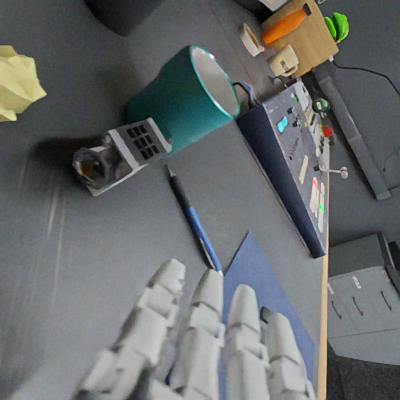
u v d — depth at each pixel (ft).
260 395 0.304
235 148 1.745
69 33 0.978
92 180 0.661
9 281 0.559
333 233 7.727
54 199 0.699
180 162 1.204
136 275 0.801
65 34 0.961
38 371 0.539
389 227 7.151
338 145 6.900
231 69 2.354
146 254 0.860
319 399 1.344
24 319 0.554
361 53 6.093
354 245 7.306
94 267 0.711
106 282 0.721
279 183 1.978
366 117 6.481
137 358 0.252
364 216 7.275
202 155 1.380
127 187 0.907
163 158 1.120
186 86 0.883
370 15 5.814
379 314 6.616
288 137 2.160
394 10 5.654
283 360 0.393
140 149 0.720
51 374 0.553
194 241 1.067
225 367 0.358
